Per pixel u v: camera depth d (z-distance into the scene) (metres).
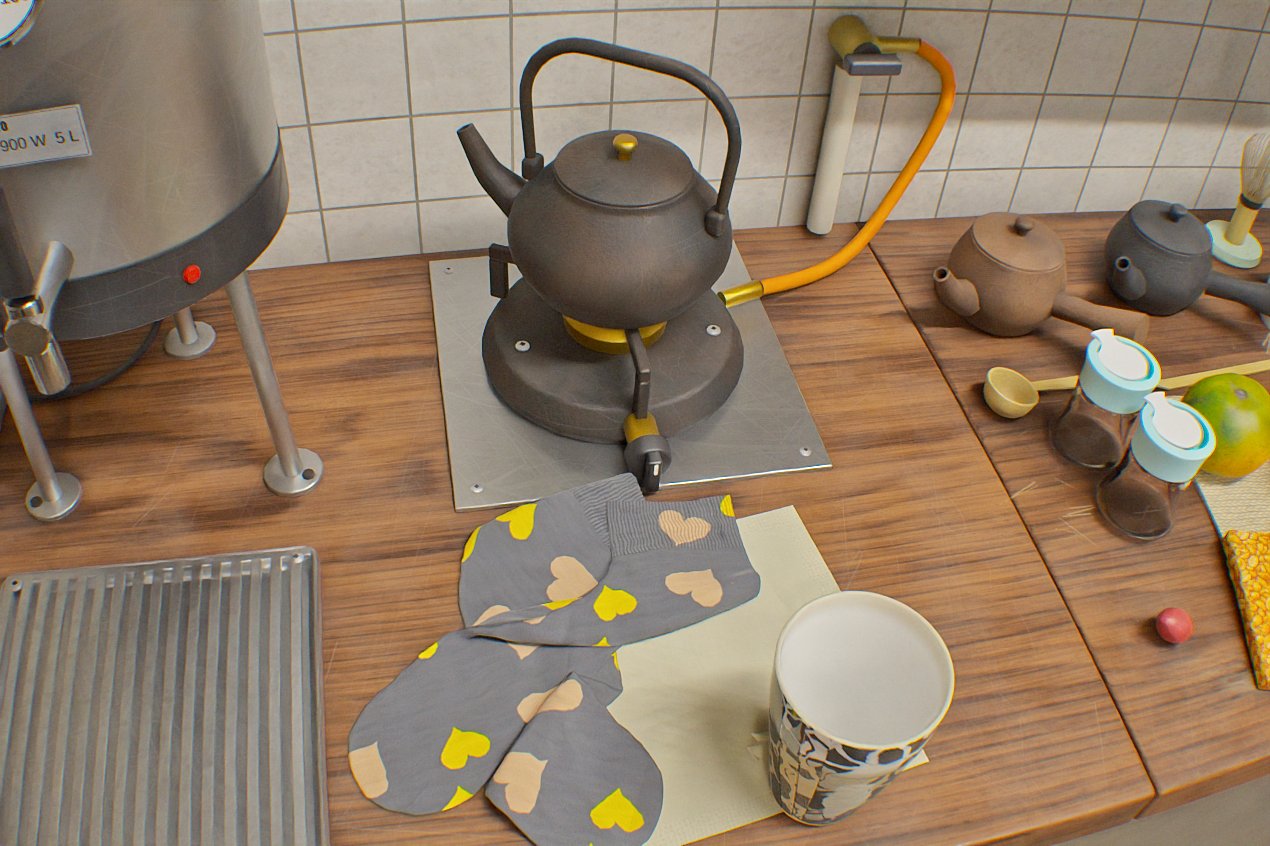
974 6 0.784
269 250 0.829
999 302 0.785
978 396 0.772
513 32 0.739
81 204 0.463
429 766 0.551
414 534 0.662
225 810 0.508
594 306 0.659
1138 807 0.557
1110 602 0.644
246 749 0.550
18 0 0.382
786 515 0.685
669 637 0.616
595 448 0.714
